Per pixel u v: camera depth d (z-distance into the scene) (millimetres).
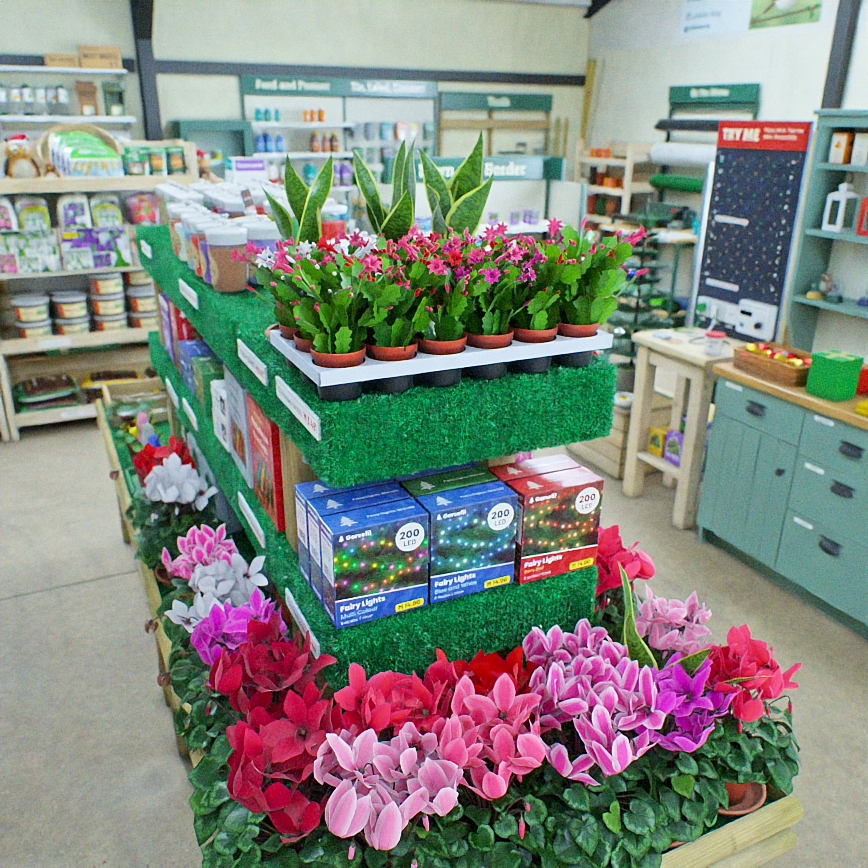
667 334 3821
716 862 1469
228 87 7328
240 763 1156
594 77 8386
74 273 4654
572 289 1333
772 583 3430
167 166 4842
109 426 3358
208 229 1891
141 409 3183
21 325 4671
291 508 1573
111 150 4638
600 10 8494
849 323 3431
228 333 1778
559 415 1399
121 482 2785
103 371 5110
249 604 1678
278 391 1415
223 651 1326
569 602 1569
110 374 5064
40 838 2190
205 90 7253
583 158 8449
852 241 3359
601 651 1448
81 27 6682
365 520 1341
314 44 7527
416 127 8196
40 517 3917
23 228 4514
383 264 1158
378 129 8040
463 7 8024
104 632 3058
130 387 3562
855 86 6101
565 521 1497
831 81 6164
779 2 6573
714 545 3730
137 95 7030
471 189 1558
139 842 2181
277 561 1671
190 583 1699
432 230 1599
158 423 3396
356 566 1338
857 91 6093
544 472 1530
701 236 4470
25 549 3630
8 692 2737
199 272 2104
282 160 7733
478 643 1501
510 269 1252
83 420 5152
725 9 7070
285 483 1585
